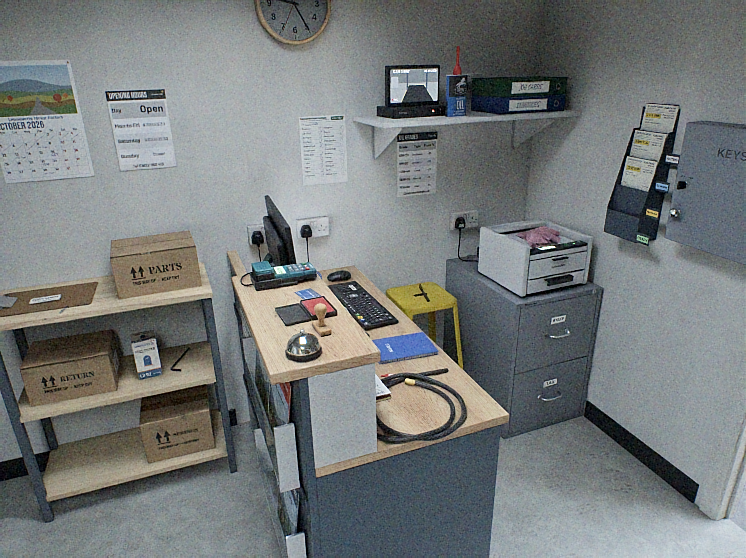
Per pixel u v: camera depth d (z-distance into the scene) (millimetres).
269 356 1233
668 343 2154
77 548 2002
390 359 1750
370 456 1352
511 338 2345
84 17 1878
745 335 1846
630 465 2360
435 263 2794
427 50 2380
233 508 2173
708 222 1807
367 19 2238
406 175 2551
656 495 2194
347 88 2308
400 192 2571
